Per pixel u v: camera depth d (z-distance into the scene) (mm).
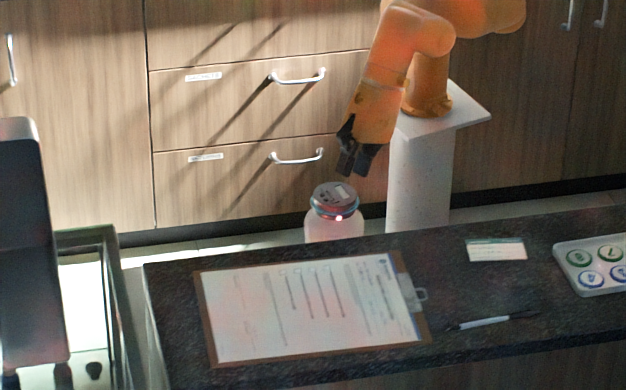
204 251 4192
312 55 3909
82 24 3716
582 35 4051
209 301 2319
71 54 3757
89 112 3864
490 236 2466
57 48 3739
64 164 3937
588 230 2482
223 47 3839
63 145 3903
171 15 3755
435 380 2393
